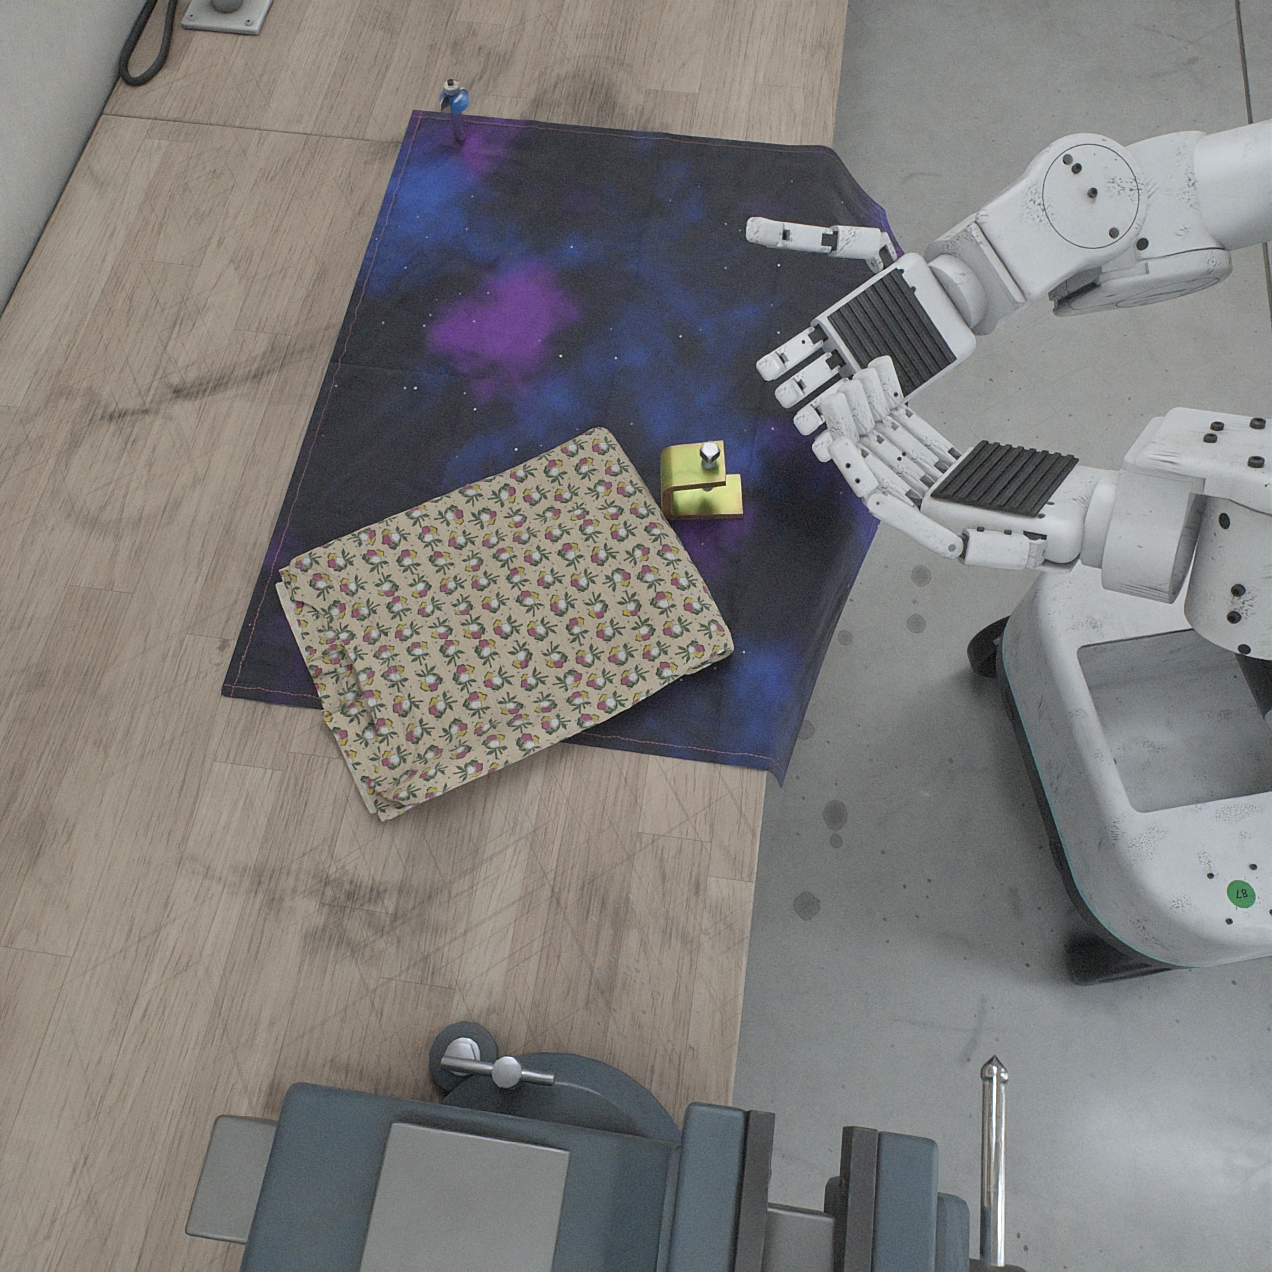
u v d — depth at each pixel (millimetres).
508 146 905
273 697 703
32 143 856
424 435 786
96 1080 611
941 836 1573
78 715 701
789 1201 1382
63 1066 614
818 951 1509
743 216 869
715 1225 429
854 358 714
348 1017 623
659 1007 623
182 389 807
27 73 840
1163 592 553
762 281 841
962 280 709
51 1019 624
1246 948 1161
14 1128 601
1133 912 1215
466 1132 502
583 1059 599
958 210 2070
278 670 712
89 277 853
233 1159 519
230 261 858
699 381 803
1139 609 1300
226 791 679
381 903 649
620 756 685
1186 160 714
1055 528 564
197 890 654
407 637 707
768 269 846
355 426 790
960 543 551
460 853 661
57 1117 603
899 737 1636
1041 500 579
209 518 761
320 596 724
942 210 2070
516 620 706
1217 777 1379
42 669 715
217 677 711
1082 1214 1372
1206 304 1969
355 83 940
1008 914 1526
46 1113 604
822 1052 1455
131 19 962
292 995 628
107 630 726
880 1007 1477
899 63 2238
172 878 657
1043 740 1341
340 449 782
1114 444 1847
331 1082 609
